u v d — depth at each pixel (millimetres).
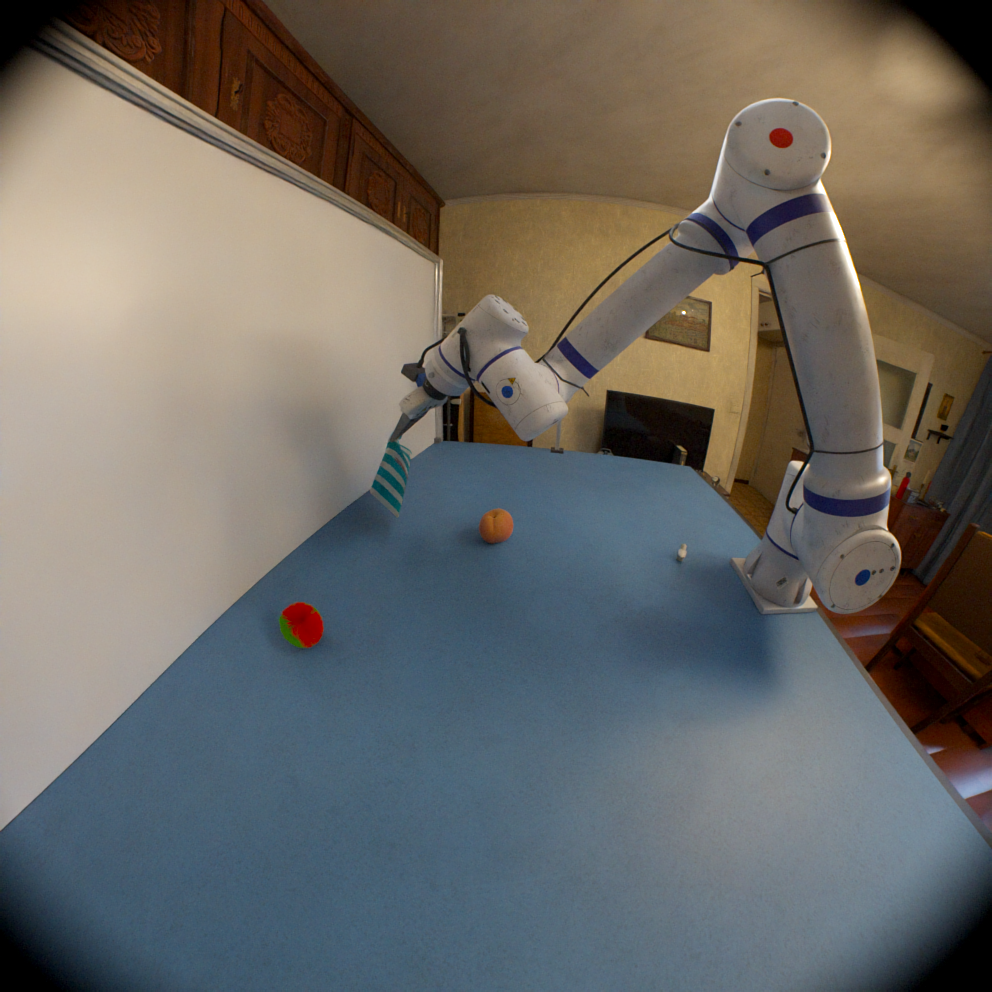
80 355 145
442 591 577
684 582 575
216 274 309
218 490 440
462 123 675
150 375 258
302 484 688
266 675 353
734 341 1438
